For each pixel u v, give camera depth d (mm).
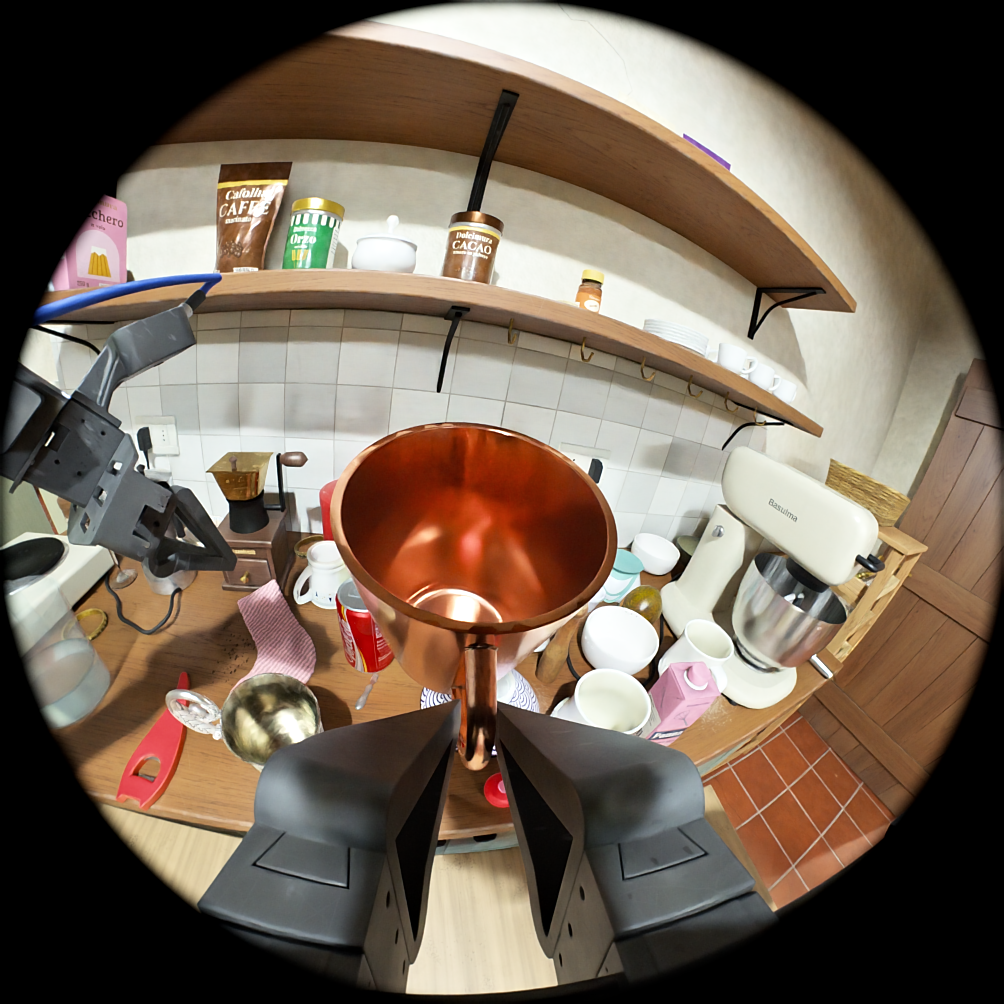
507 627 74
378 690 357
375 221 395
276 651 352
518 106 234
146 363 102
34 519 666
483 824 231
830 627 304
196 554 148
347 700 330
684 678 302
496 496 152
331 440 545
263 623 383
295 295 287
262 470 401
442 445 134
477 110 247
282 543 486
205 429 464
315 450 546
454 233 360
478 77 190
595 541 111
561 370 579
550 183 412
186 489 133
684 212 394
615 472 704
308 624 417
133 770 146
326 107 222
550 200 429
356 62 160
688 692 284
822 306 467
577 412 623
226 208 263
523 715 77
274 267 386
